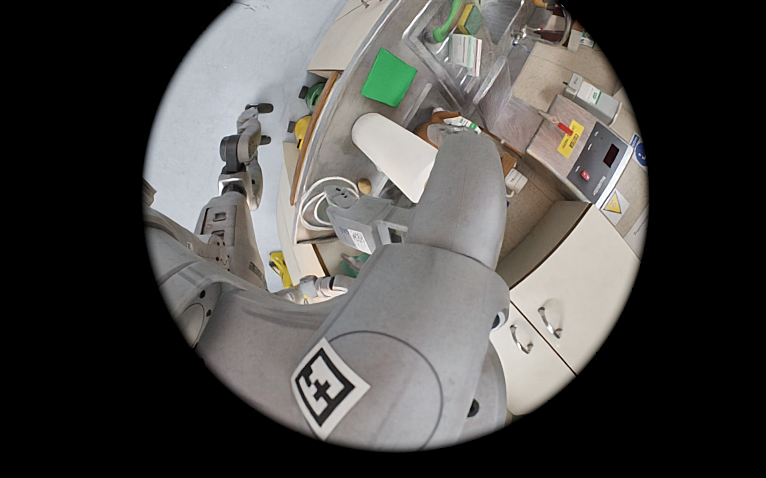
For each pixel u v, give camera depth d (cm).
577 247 18.6
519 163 51.3
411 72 30.6
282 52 53.3
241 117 43.0
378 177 53.4
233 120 59.1
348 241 9.6
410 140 26.3
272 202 119.1
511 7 26.3
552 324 18.8
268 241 140.5
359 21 30.1
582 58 21.7
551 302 20.6
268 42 43.6
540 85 39.5
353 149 39.6
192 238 7.6
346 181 45.6
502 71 33.5
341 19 42.7
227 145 28.3
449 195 5.4
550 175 35.7
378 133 29.3
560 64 30.0
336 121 31.2
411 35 23.9
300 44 56.2
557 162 30.9
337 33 41.3
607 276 12.0
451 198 5.3
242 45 35.1
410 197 26.4
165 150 29.9
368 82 28.3
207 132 49.2
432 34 24.0
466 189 5.3
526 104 44.9
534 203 47.4
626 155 13.8
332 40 43.6
